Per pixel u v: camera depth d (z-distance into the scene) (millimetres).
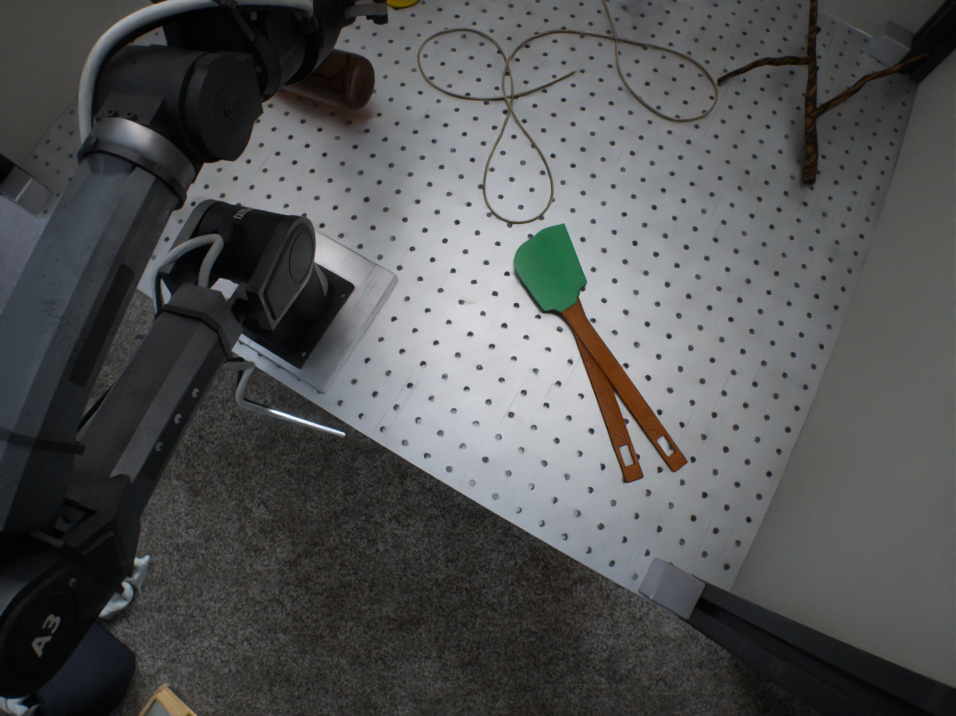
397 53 600
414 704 1226
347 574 1301
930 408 331
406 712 1221
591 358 507
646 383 505
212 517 1334
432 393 505
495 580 1296
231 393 1412
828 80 592
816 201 551
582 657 1249
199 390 322
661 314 522
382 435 496
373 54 600
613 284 529
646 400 502
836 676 251
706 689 1225
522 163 569
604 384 501
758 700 1214
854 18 603
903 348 395
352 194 556
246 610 1279
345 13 381
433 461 490
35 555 210
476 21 611
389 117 578
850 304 520
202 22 269
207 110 250
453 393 505
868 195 554
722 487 481
